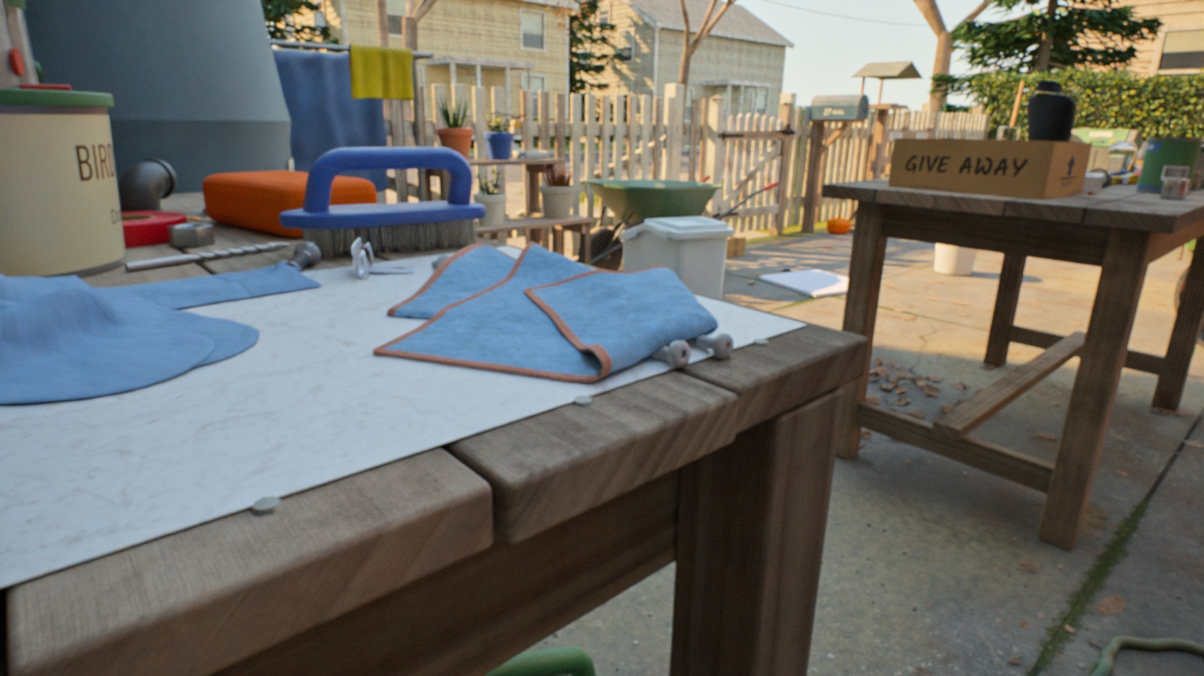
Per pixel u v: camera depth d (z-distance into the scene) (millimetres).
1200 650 1241
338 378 279
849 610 1353
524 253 454
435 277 417
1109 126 7783
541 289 400
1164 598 1400
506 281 426
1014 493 1797
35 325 283
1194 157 1588
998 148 1492
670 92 4872
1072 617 1342
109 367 276
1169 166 1603
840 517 1675
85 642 140
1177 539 1604
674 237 2688
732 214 5422
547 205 3550
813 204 5986
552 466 214
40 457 211
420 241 554
